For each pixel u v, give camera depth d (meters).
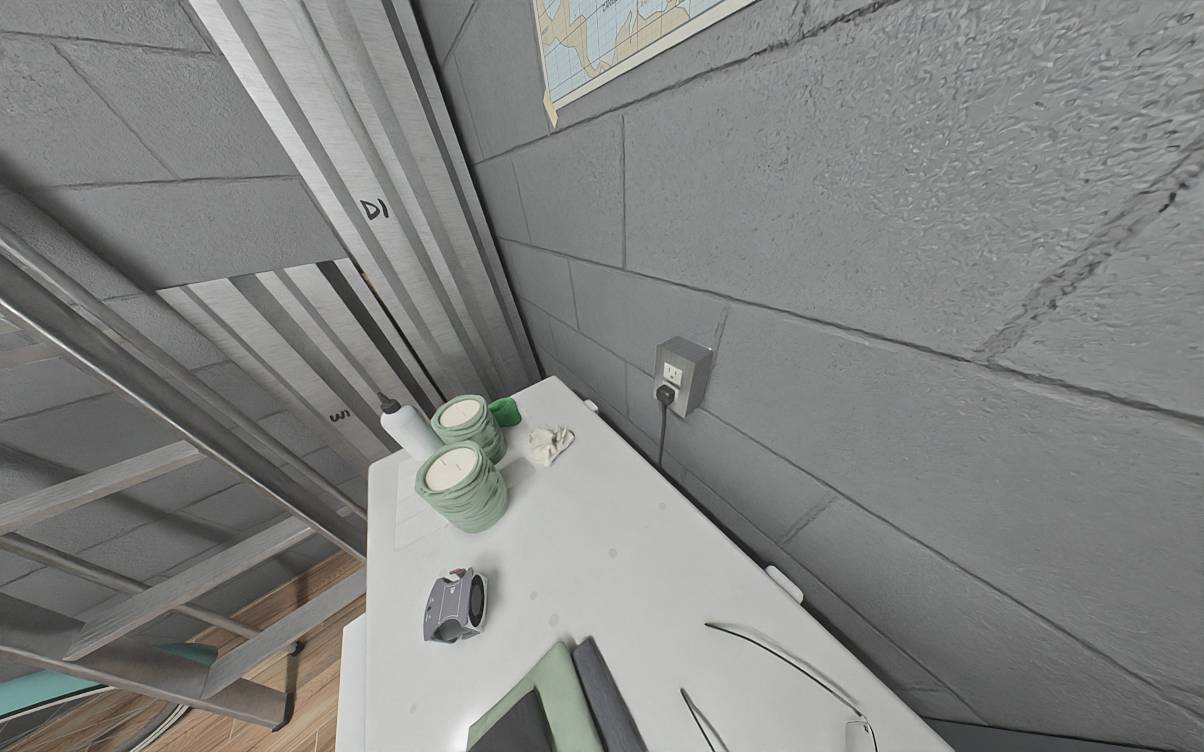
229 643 0.965
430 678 0.304
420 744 0.268
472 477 0.366
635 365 0.551
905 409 0.229
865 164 0.187
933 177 0.167
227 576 0.627
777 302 0.274
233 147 0.586
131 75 0.490
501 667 0.307
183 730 0.808
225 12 0.461
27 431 0.589
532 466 0.525
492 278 0.874
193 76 0.525
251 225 0.648
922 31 0.149
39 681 0.554
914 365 0.212
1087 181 0.132
